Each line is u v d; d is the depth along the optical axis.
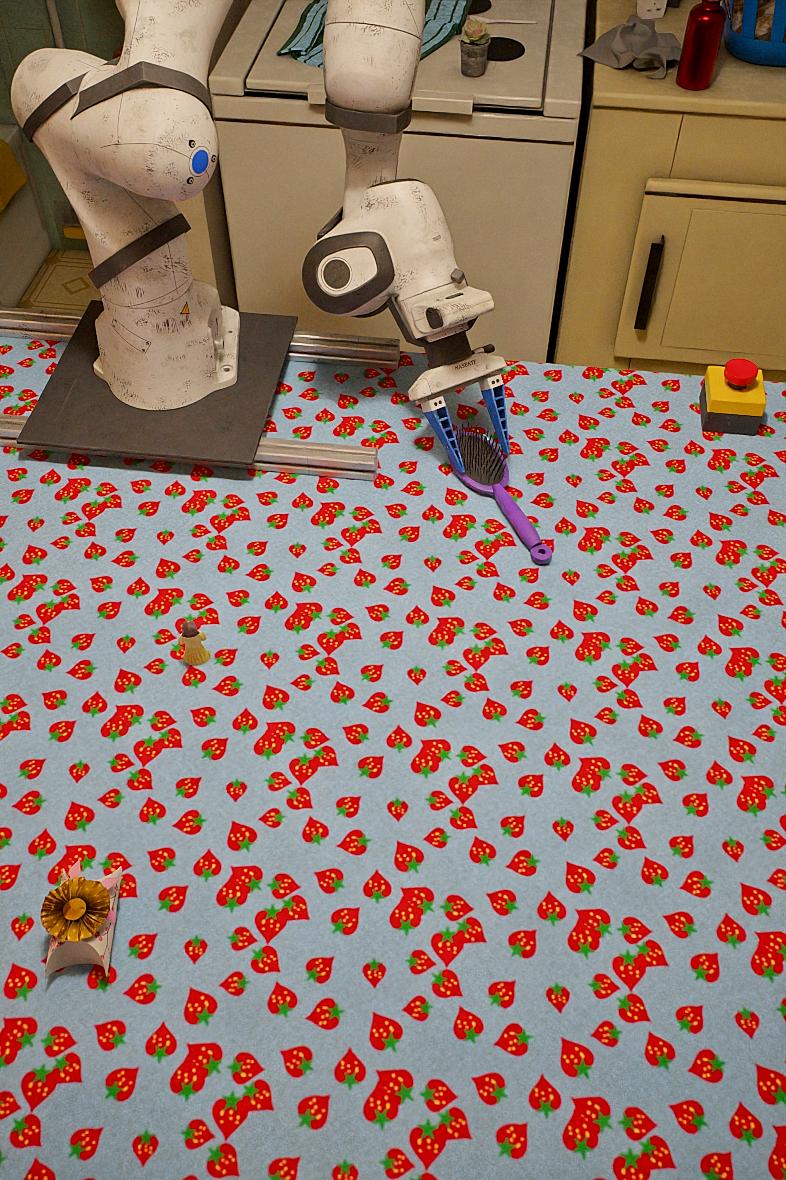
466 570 1.203
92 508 1.266
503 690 1.097
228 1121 0.833
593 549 1.224
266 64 1.981
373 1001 0.893
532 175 2.003
